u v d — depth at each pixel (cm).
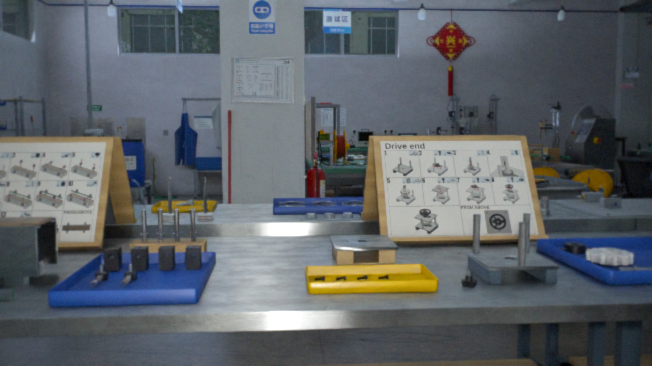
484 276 129.3
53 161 168.7
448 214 169.7
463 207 170.9
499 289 122.7
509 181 175.2
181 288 122.7
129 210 194.7
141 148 749.0
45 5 972.3
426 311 110.5
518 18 1032.7
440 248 162.3
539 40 1038.9
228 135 437.0
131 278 128.0
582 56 1047.1
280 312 108.5
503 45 1035.0
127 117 999.0
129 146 736.8
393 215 168.5
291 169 447.7
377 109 1028.9
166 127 1005.5
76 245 157.8
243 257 152.6
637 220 189.7
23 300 115.6
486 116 1044.1
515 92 1044.1
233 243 170.6
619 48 1043.4
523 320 112.1
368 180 194.1
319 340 335.1
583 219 188.3
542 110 1050.5
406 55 1024.3
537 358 308.8
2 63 819.3
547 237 167.2
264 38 437.6
